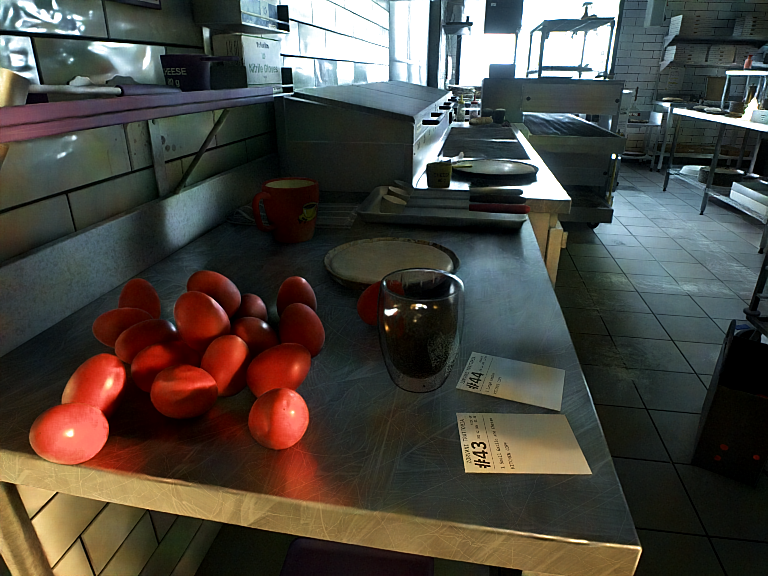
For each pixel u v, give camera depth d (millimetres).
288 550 1023
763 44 6256
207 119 1049
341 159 1357
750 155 6993
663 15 2879
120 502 416
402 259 830
